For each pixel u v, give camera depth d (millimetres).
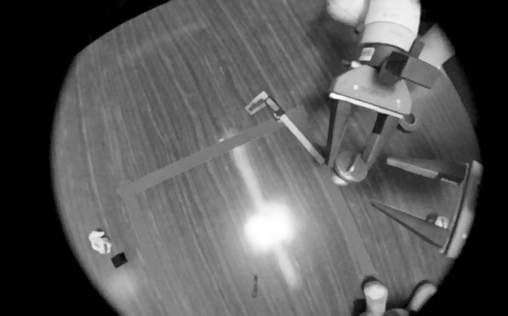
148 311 398
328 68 497
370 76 241
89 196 441
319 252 426
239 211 439
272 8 529
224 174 452
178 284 412
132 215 435
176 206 440
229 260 422
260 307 405
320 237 431
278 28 517
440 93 491
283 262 422
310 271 419
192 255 423
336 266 420
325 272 418
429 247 425
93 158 456
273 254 425
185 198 443
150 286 409
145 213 437
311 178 452
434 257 420
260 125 471
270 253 425
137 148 461
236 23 519
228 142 464
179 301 405
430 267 416
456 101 489
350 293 410
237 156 459
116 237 426
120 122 472
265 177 452
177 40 511
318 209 441
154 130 469
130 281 410
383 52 224
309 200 444
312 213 439
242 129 470
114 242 424
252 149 462
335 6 281
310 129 471
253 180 451
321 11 529
